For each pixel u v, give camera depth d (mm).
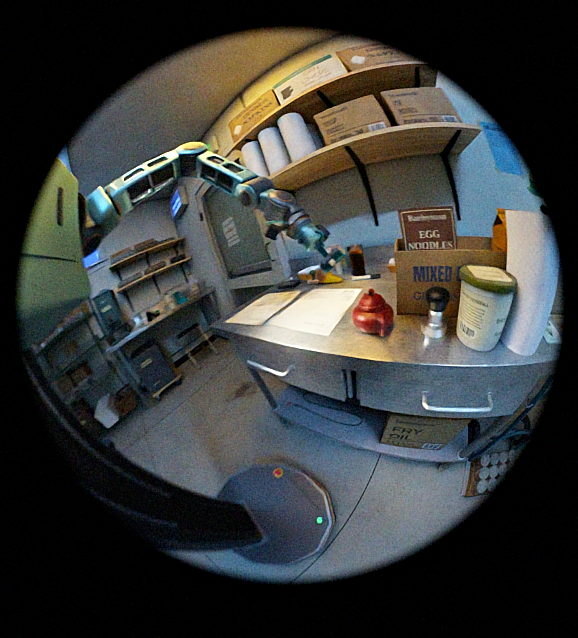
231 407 1228
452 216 238
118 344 992
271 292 837
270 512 303
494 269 121
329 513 267
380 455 573
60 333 474
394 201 576
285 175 585
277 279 1260
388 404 285
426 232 309
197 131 809
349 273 761
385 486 389
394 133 258
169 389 1581
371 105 232
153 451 730
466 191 312
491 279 108
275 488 419
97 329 1092
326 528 202
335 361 304
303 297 627
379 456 571
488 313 117
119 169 613
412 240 346
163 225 1811
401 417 364
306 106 363
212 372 1781
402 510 213
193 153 254
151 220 1639
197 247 1812
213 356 2132
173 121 530
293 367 422
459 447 250
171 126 573
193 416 1159
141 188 218
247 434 949
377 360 244
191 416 1159
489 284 106
